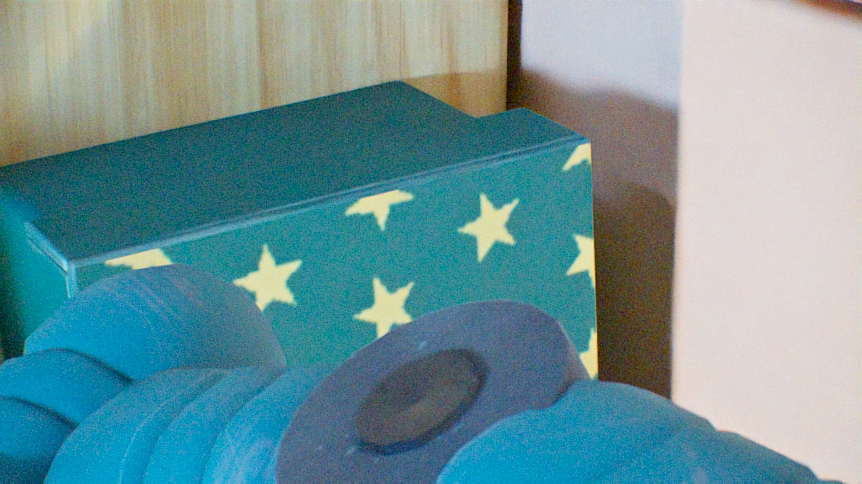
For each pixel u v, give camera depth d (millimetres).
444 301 439
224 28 484
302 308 422
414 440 94
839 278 429
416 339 102
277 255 415
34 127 468
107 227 411
